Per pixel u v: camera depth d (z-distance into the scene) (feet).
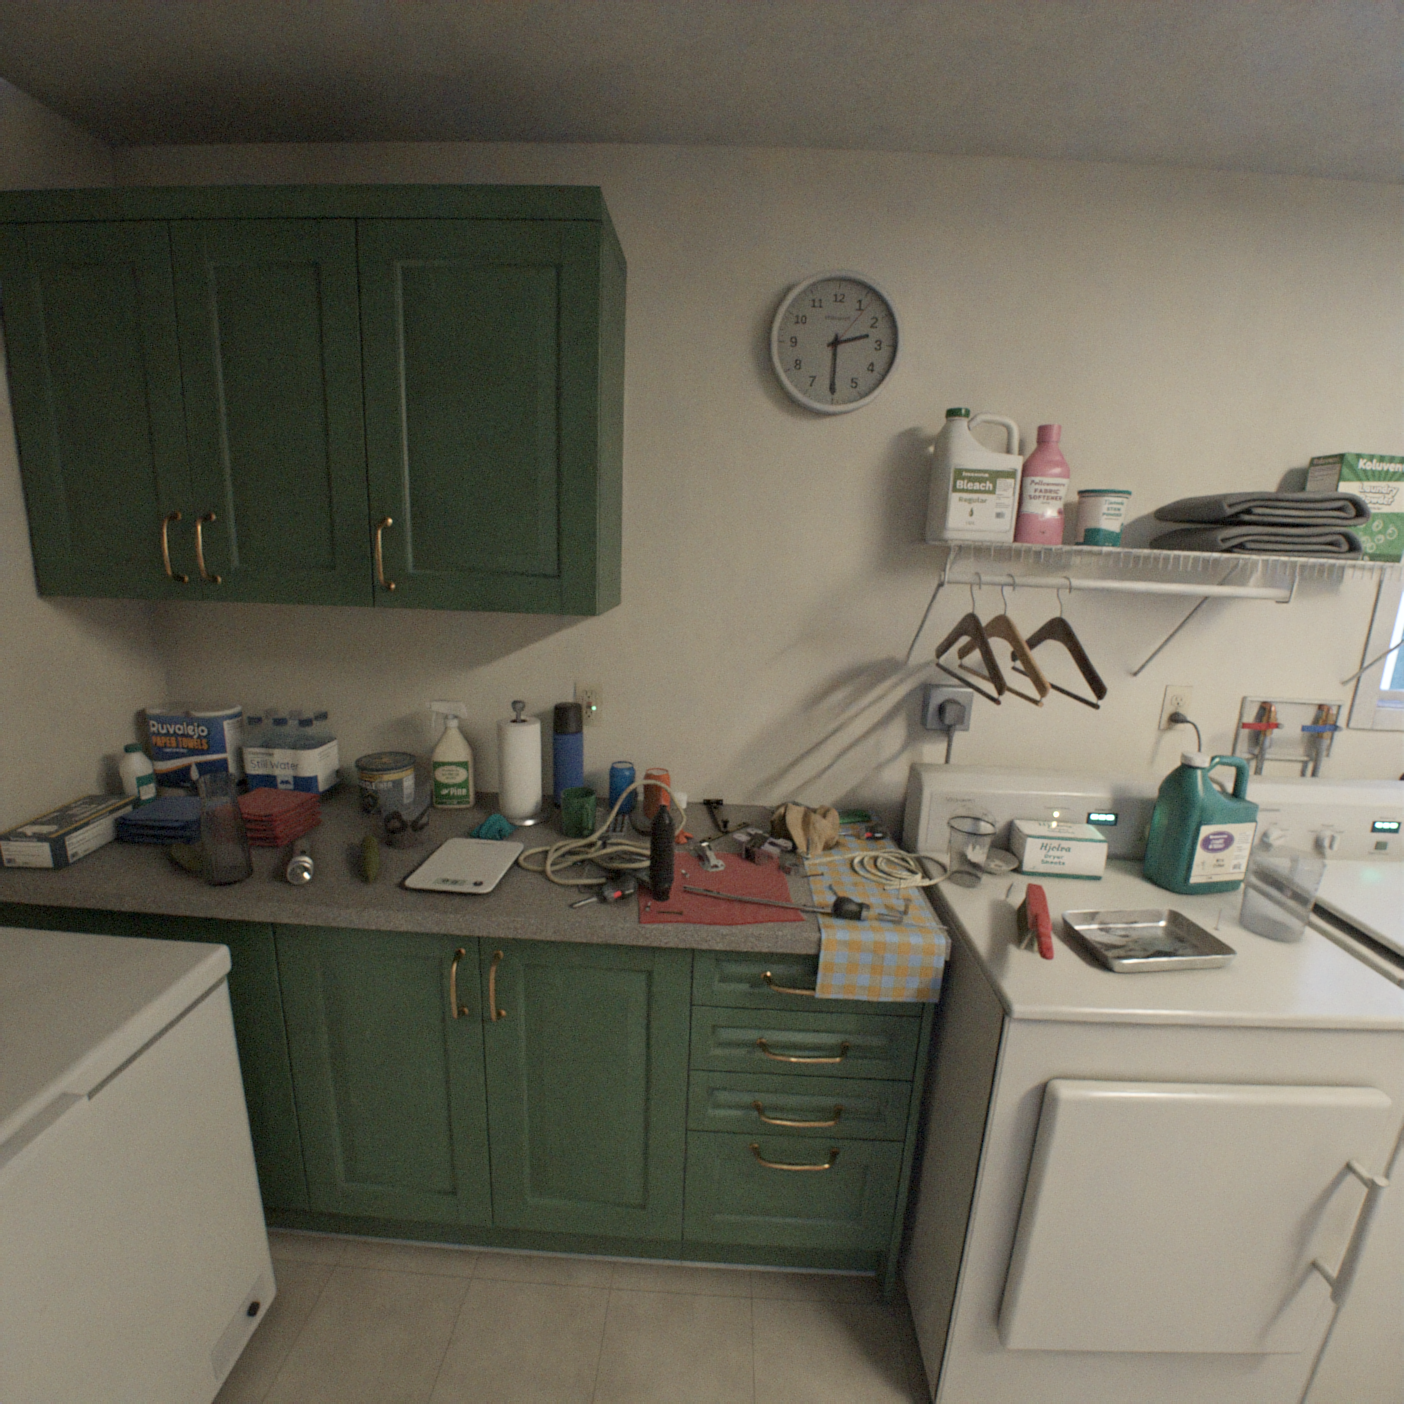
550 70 4.140
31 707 4.702
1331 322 5.006
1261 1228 3.496
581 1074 4.395
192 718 5.391
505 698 5.845
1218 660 5.579
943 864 4.864
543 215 4.064
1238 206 4.864
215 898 4.070
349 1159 4.629
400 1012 4.341
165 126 4.755
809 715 5.791
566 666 5.769
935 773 5.111
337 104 4.510
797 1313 4.666
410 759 5.518
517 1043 4.356
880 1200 4.533
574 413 4.308
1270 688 5.613
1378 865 4.819
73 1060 3.004
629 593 5.622
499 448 4.371
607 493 4.737
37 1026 3.195
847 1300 4.761
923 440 5.295
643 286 5.125
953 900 4.397
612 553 5.064
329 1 3.588
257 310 4.235
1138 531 5.384
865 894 4.462
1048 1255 3.569
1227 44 3.604
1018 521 5.111
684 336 5.191
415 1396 4.076
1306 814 5.035
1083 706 5.698
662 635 5.687
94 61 4.043
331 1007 4.370
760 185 4.951
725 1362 4.351
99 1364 3.082
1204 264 4.957
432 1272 4.829
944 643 5.181
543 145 4.938
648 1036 4.334
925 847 5.121
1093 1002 3.407
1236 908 4.394
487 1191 4.623
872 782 5.899
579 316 4.185
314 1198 4.695
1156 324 5.058
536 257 4.121
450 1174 4.634
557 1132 4.500
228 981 4.334
